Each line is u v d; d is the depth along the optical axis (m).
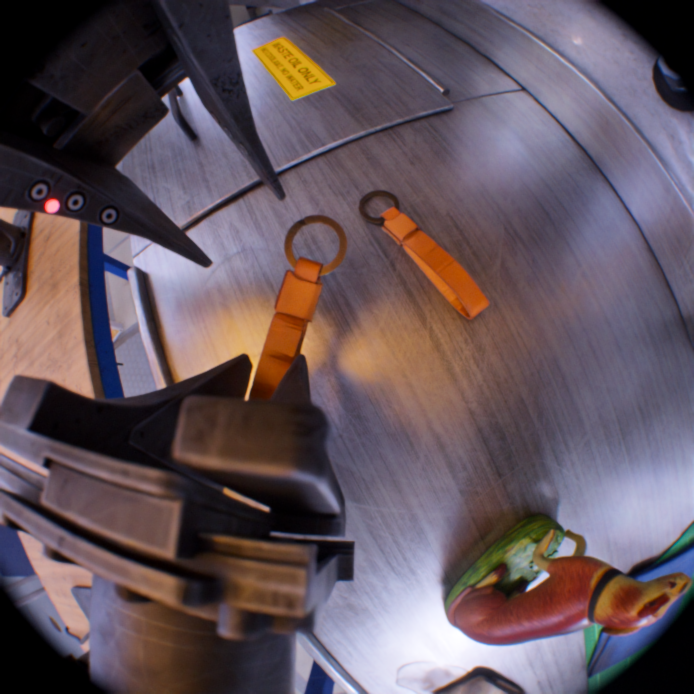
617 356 0.192
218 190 0.232
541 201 0.214
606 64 0.129
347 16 0.274
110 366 0.247
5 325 0.240
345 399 0.208
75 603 0.184
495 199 0.217
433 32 0.256
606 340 0.195
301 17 0.273
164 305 0.230
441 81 0.240
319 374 0.212
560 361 0.198
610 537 0.171
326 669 0.167
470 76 0.239
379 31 0.262
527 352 0.201
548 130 0.223
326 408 0.209
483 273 0.211
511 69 0.226
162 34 0.053
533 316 0.204
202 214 0.234
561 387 0.195
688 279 0.164
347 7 0.279
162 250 0.238
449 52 0.247
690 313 0.174
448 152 0.226
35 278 0.240
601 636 0.144
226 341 0.221
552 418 0.193
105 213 0.078
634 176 0.176
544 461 0.189
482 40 0.225
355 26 0.256
